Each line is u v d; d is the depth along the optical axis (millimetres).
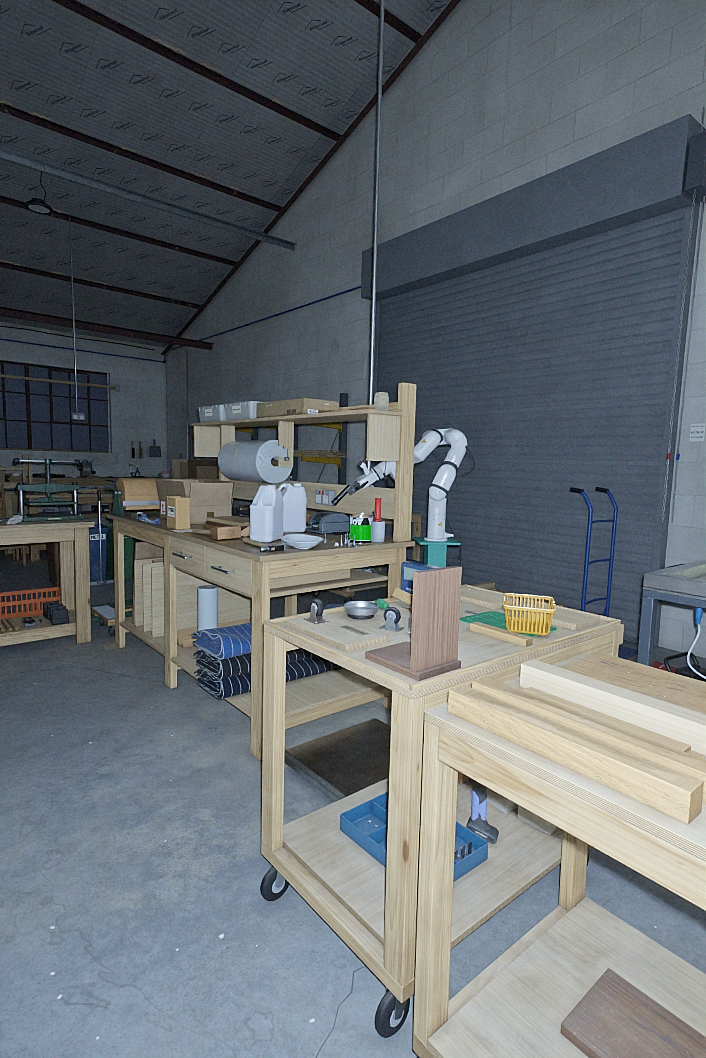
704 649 4029
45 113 5884
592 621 1738
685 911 1728
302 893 1563
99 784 2289
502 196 4745
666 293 4075
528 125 4873
